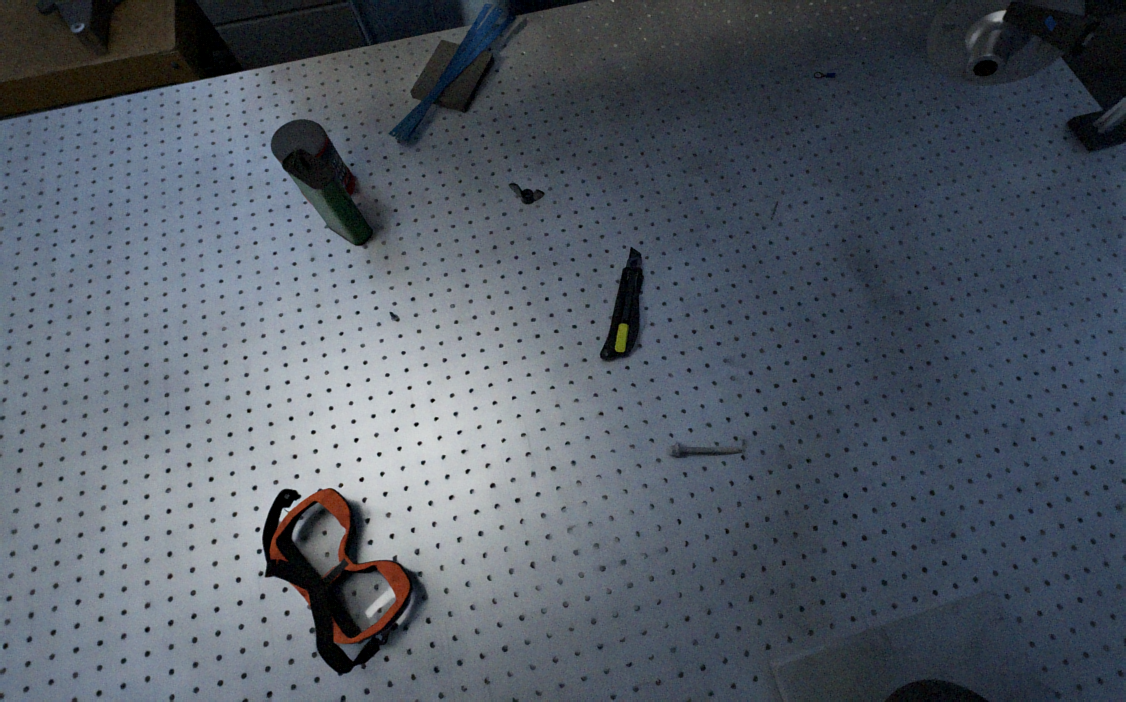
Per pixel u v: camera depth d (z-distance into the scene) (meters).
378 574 0.592
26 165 0.787
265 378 0.671
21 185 0.775
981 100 0.818
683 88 0.830
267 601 0.583
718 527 0.607
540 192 0.736
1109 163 0.776
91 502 0.621
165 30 0.967
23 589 0.589
